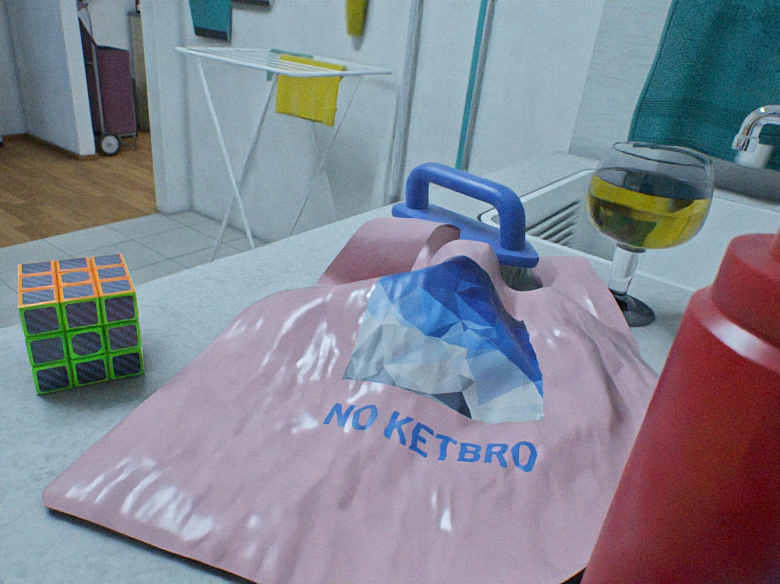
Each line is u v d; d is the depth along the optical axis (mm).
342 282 463
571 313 410
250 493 252
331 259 513
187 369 336
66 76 3545
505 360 342
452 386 325
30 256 2425
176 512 237
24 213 2847
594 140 1045
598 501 272
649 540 144
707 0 816
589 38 1657
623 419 322
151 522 233
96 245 2593
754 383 116
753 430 117
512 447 293
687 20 838
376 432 293
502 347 346
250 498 249
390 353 334
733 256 125
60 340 300
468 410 322
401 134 2097
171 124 2871
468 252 395
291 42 2350
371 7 2069
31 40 3679
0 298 2092
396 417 302
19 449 272
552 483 279
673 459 135
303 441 290
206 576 223
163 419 288
